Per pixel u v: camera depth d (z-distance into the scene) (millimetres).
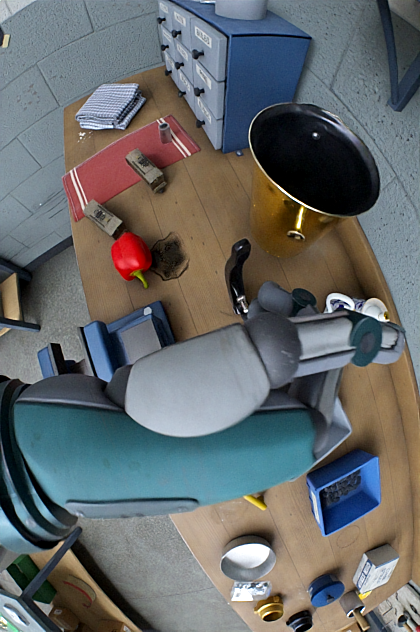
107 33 381
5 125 458
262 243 449
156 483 51
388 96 212
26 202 861
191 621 1038
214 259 477
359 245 437
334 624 341
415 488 400
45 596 703
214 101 370
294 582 382
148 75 561
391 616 441
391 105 204
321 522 344
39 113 522
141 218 485
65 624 648
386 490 421
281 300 114
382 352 73
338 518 369
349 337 69
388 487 422
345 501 410
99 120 481
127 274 420
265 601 360
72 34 318
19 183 738
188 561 1153
